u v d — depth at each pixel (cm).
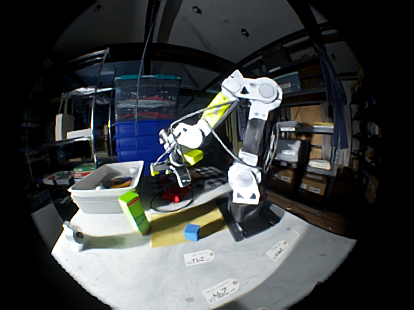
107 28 49.5
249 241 16.1
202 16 81.0
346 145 33.0
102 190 19.9
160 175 60.3
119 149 75.9
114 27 56.0
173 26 99.3
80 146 96.7
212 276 9.2
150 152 89.7
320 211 58.5
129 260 10.0
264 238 15.7
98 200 19.7
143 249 13.9
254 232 17.5
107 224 17.6
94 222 16.0
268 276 6.4
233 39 134.7
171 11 64.3
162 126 92.0
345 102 29.2
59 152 98.5
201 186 46.4
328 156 184.4
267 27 79.3
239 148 199.2
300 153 98.5
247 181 21.0
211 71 276.6
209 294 5.5
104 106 408.9
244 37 123.0
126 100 75.8
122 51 109.7
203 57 183.1
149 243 16.0
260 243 14.7
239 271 9.4
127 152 80.3
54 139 35.7
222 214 25.8
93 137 58.2
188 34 124.9
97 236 12.1
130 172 47.7
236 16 73.8
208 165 333.2
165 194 34.3
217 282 7.8
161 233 19.5
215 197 36.9
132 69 206.0
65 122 43.4
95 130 65.4
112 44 92.6
